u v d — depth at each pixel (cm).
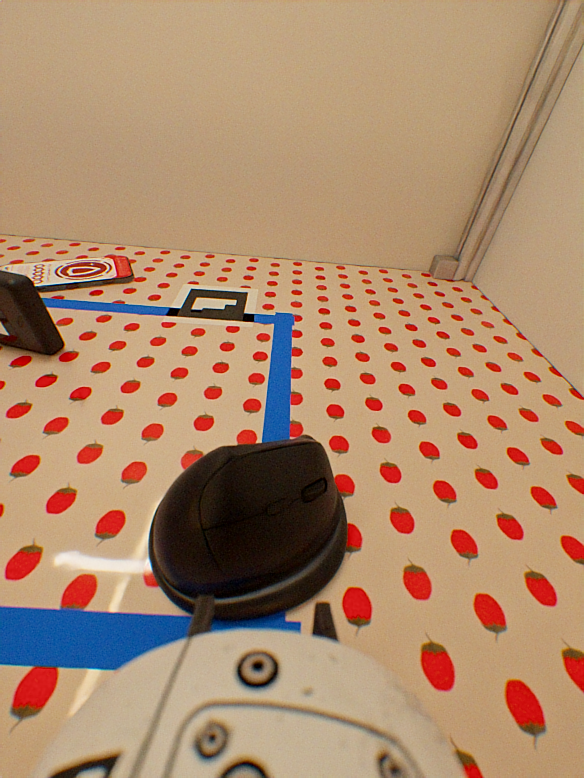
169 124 39.1
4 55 35.4
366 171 41.9
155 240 48.2
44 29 34.1
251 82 36.5
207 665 5.3
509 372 31.5
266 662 5.2
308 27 33.6
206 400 25.3
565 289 32.0
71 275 38.0
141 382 26.3
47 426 22.2
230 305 37.1
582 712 13.4
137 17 33.4
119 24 33.7
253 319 35.2
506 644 14.9
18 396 24.1
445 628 15.2
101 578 15.6
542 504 20.6
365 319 37.2
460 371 31.0
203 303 37.0
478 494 20.8
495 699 13.4
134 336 31.0
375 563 17.1
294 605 15.0
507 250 41.0
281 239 47.7
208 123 39.0
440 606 15.9
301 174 42.3
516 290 38.9
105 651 13.6
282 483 14.9
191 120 38.8
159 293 38.0
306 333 33.9
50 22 33.7
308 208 44.9
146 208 45.3
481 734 12.6
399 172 41.9
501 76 35.7
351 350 32.2
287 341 32.4
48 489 18.8
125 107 38.1
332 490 17.3
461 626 15.3
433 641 14.8
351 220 45.8
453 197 43.7
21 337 26.7
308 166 41.7
